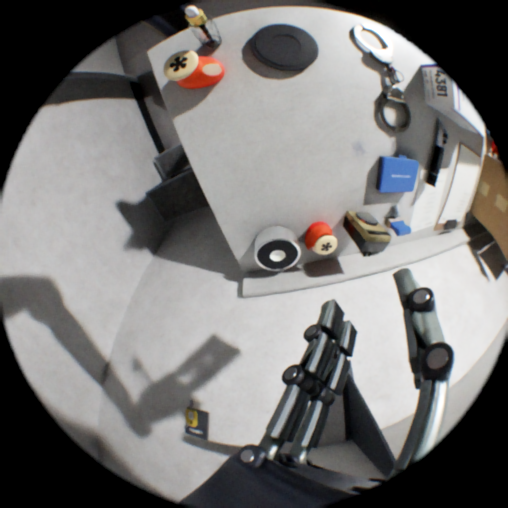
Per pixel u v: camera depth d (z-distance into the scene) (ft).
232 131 0.634
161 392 0.815
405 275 0.207
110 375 0.907
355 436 0.324
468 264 0.641
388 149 0.595
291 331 1.041
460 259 0.742
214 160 0.746
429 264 0.937
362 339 0.823
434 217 0.859
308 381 0.219
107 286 1.418
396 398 0.423
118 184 1.683
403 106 0.345
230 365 0.952
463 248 0.775
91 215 1.244
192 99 0.482
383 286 1.027
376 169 0.710
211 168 0.779
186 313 1.388
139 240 2.138
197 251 2.098
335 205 0.931
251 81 0.434
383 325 0.822
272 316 1.170
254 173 0.808
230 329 1.173
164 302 1.564
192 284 1.658
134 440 0.382
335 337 0.299
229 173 0.806
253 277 1.382
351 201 0.898
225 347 1.066
